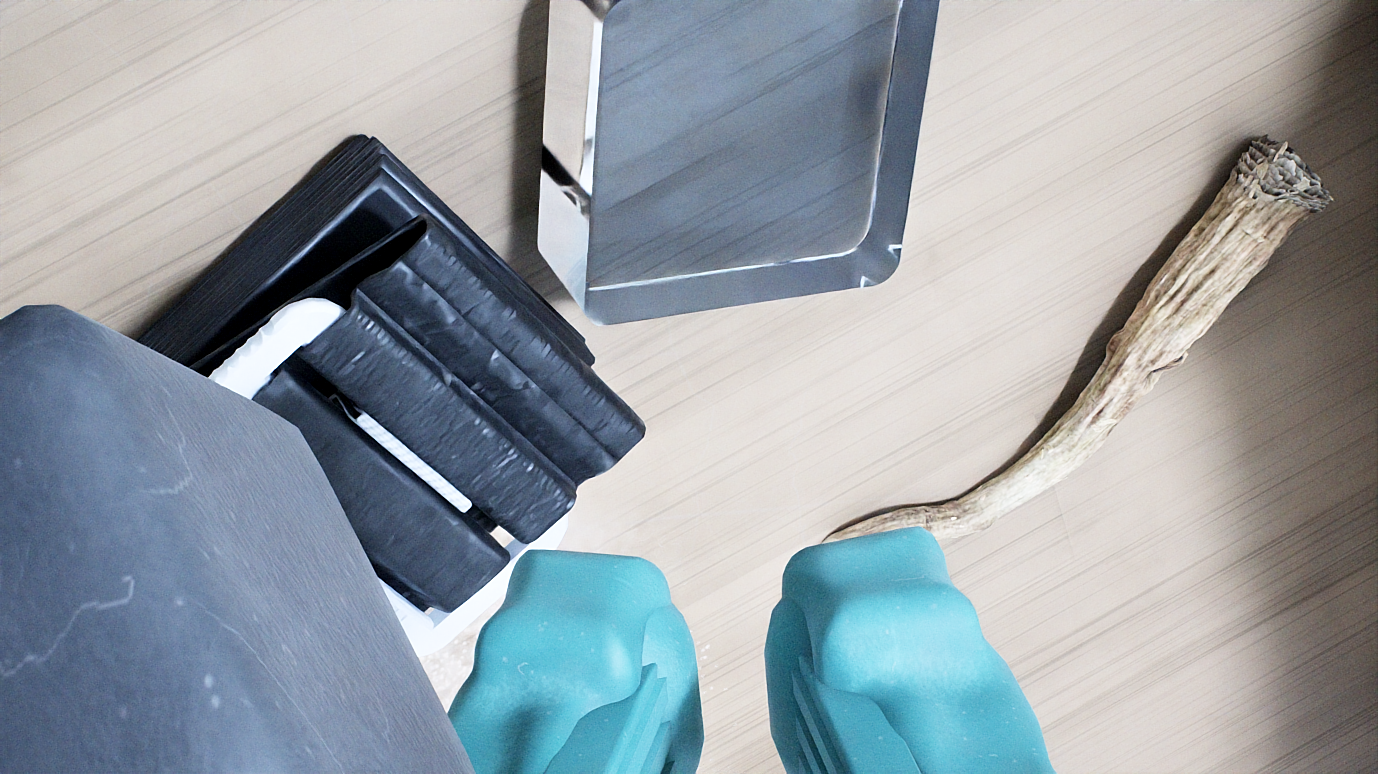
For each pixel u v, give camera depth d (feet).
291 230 1.045
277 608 0.297
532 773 0.673
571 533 1.250
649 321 1.188
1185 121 1.246
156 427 0.293
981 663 0.694
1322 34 1.248
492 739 0.692
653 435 1.232
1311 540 1.488
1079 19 1.181
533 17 1.063
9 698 0.279
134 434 0.288
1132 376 1.291
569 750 0.679
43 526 0.282
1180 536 1.438
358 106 1.055
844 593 0.694
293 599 0.304
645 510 1.260
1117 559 1.428
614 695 0.695
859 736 0.672
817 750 0.702
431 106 1.069
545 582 0.713
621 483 1.243
